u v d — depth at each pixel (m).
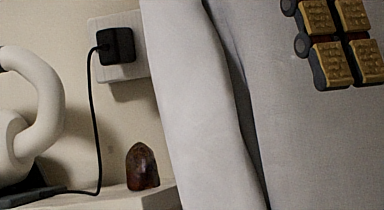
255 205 1.015
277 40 0.985
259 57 0.993
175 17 1.019
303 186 0.993
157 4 1.025
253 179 1.017
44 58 1.318
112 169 1.303
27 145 1.223
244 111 1.025
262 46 0.991
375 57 0.651
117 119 1.290
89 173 1.316
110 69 1.251
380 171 0.980
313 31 0.637
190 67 1.026
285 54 0.983
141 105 1.274
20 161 1.239
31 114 1.337
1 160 1.220
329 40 0.646
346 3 0.655
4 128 1.223
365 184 0.983
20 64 1.213
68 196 1.237
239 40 1.004
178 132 1.035
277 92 0.990
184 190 1.042
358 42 0.649
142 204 1.104
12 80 1.341
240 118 1.024
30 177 1.305
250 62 0.996
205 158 1.030
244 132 1.025
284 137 0.993
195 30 1.013
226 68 1.011
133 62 1.237
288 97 0.987
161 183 1.217
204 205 1.037
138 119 1.279
